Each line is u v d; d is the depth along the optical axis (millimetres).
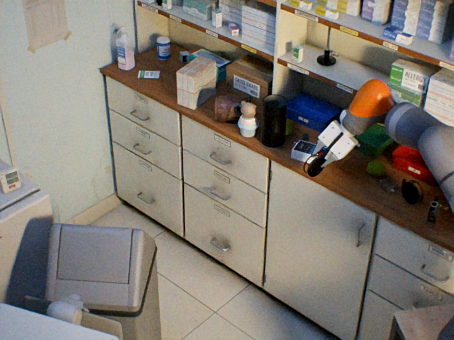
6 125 3212
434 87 2553
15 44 3089
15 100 3210
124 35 3397
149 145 3515
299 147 2889
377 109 2506
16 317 2214
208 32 3208
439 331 2284
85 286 2570
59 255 2586
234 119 3069
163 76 3436
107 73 3471
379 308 2893
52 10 3161
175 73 3461
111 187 3943
